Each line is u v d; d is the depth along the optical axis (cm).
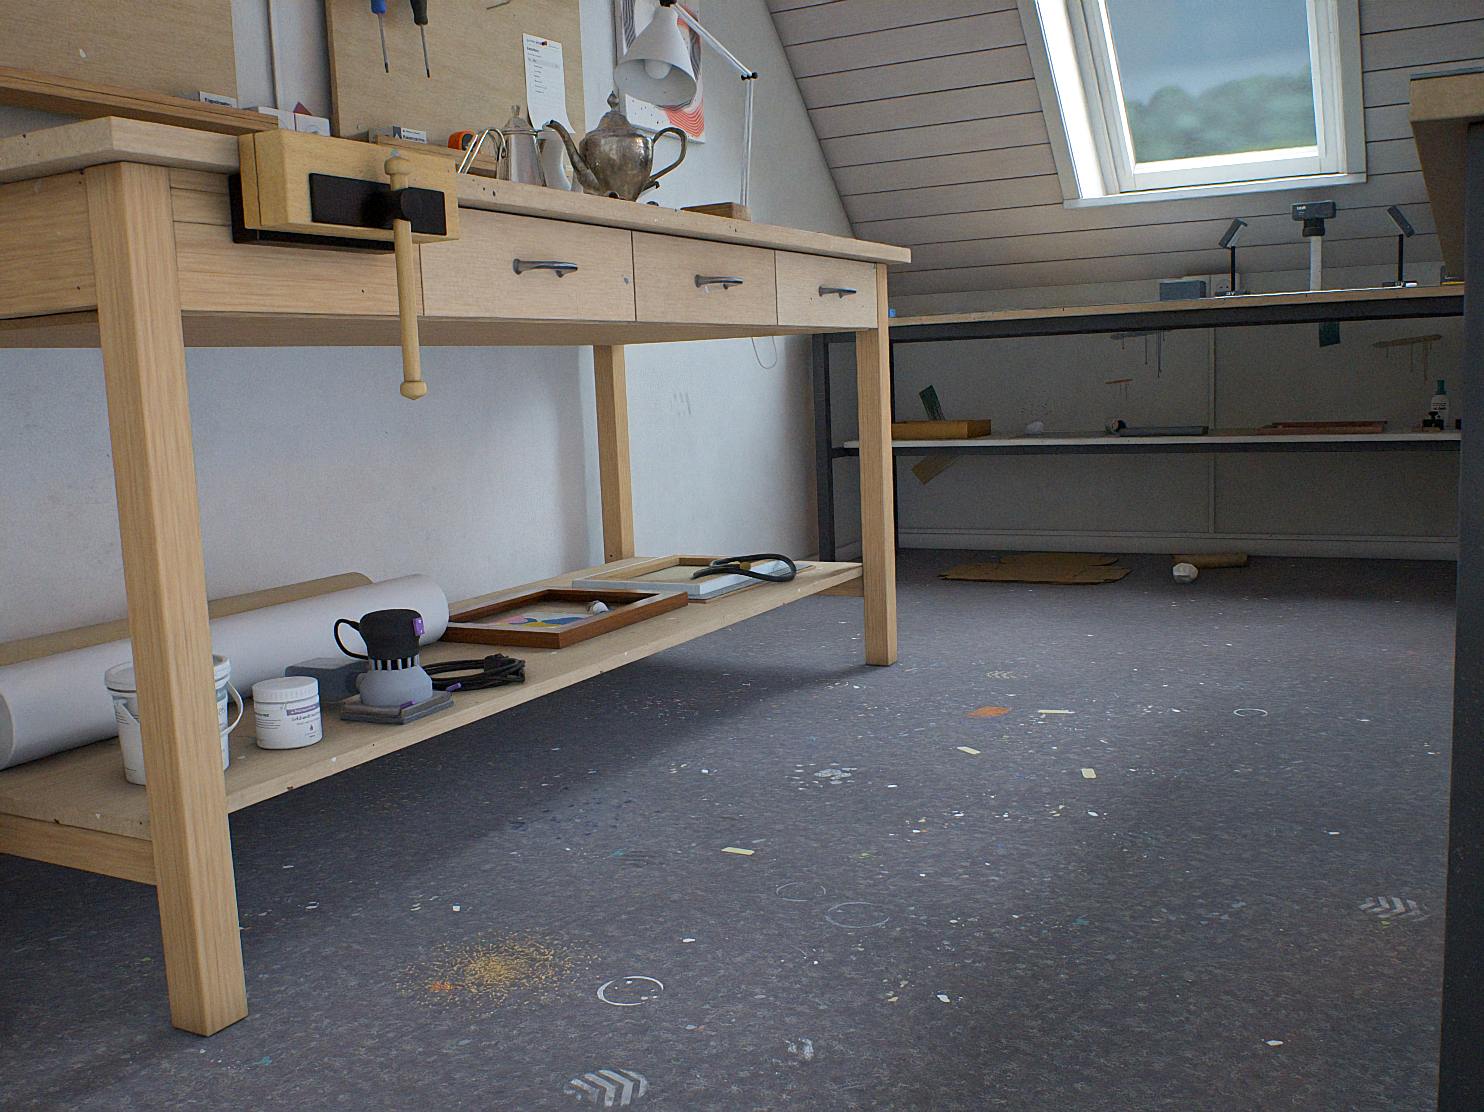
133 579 134.3
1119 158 445.0
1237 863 175.2
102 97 198.1
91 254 132.0
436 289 167.1
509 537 306.2
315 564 254.6
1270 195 406.7
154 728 135.9
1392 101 370.8
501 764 236.5
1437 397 386.8
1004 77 403.5
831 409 458.3
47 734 162.2
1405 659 285.8
